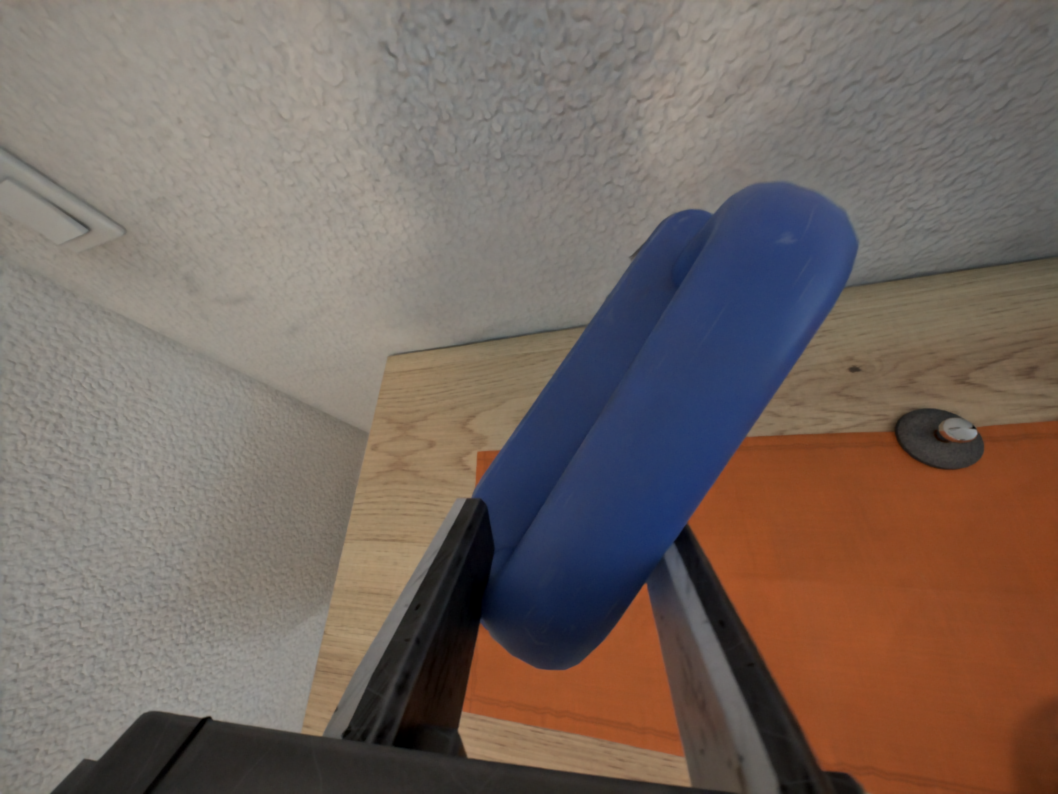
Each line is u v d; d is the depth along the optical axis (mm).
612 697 266
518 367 428
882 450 279
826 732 222
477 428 409
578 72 203
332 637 355
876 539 258
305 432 698
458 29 188
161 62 205
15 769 334
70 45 198
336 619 362
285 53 199
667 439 62
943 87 200
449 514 89
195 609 492
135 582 434
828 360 322
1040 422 256
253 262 353
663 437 63
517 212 289
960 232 287
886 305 326
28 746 343
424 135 238
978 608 226
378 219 301
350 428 818
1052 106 205
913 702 218
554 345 426
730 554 282
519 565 71
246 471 580
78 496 395
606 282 359
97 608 400
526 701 282
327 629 361
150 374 469
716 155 241
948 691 216
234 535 552
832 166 244
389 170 261
